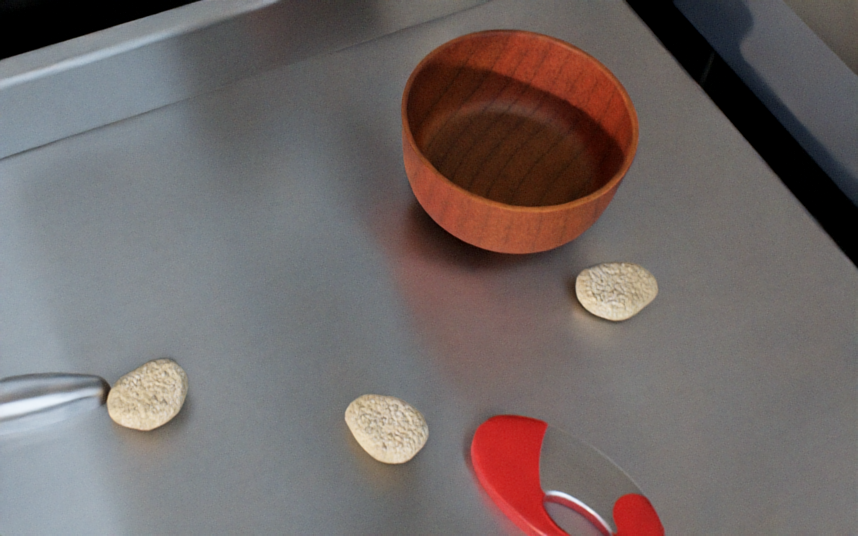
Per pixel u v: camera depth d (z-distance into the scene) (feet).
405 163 2.116
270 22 2.310
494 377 1.994
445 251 2.152
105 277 2.110
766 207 2.220
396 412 1.907
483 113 2.282
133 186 2.237
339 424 1.939
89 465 1.891
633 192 2.239
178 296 2.087
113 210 2.202
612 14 2.534
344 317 2.064
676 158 2.291
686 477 1.888
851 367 2.013
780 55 2.434
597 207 2.003
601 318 2.068
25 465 1.890
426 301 2.086
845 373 2.006
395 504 1.856
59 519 1.836
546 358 2.018
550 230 1.995
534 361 2.014
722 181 2.257
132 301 2.080
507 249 2.050
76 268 2.122
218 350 2.021
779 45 2.427
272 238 2.166
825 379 1.999
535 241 2.020
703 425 1.944
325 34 2.401
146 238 2.163
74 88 2.216
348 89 2.394
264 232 2.174
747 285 2.113
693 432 1.936
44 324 2.050
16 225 2.179
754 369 2.009
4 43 2.384
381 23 2.450
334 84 2.402
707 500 1.865
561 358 2.018
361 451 1.910
